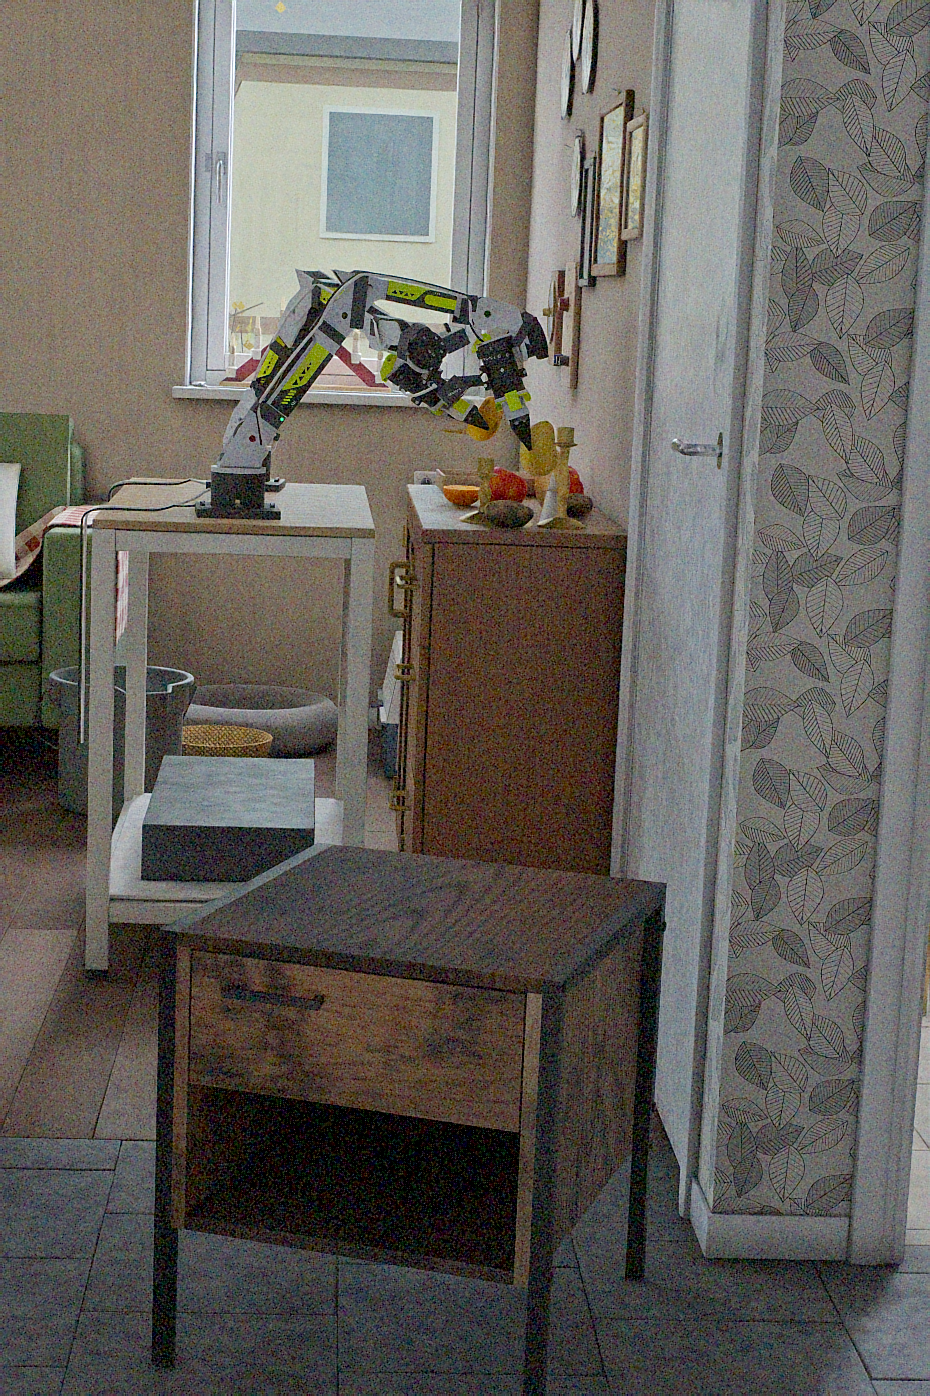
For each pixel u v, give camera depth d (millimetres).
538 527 4110
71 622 5654
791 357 2872
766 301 2868
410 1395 2644
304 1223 2639
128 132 6308
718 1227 3045
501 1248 2593
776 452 2890
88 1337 2755
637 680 3942
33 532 6156
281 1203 2694
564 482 4105
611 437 4394
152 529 4014
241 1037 2594
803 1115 3033
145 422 6437
